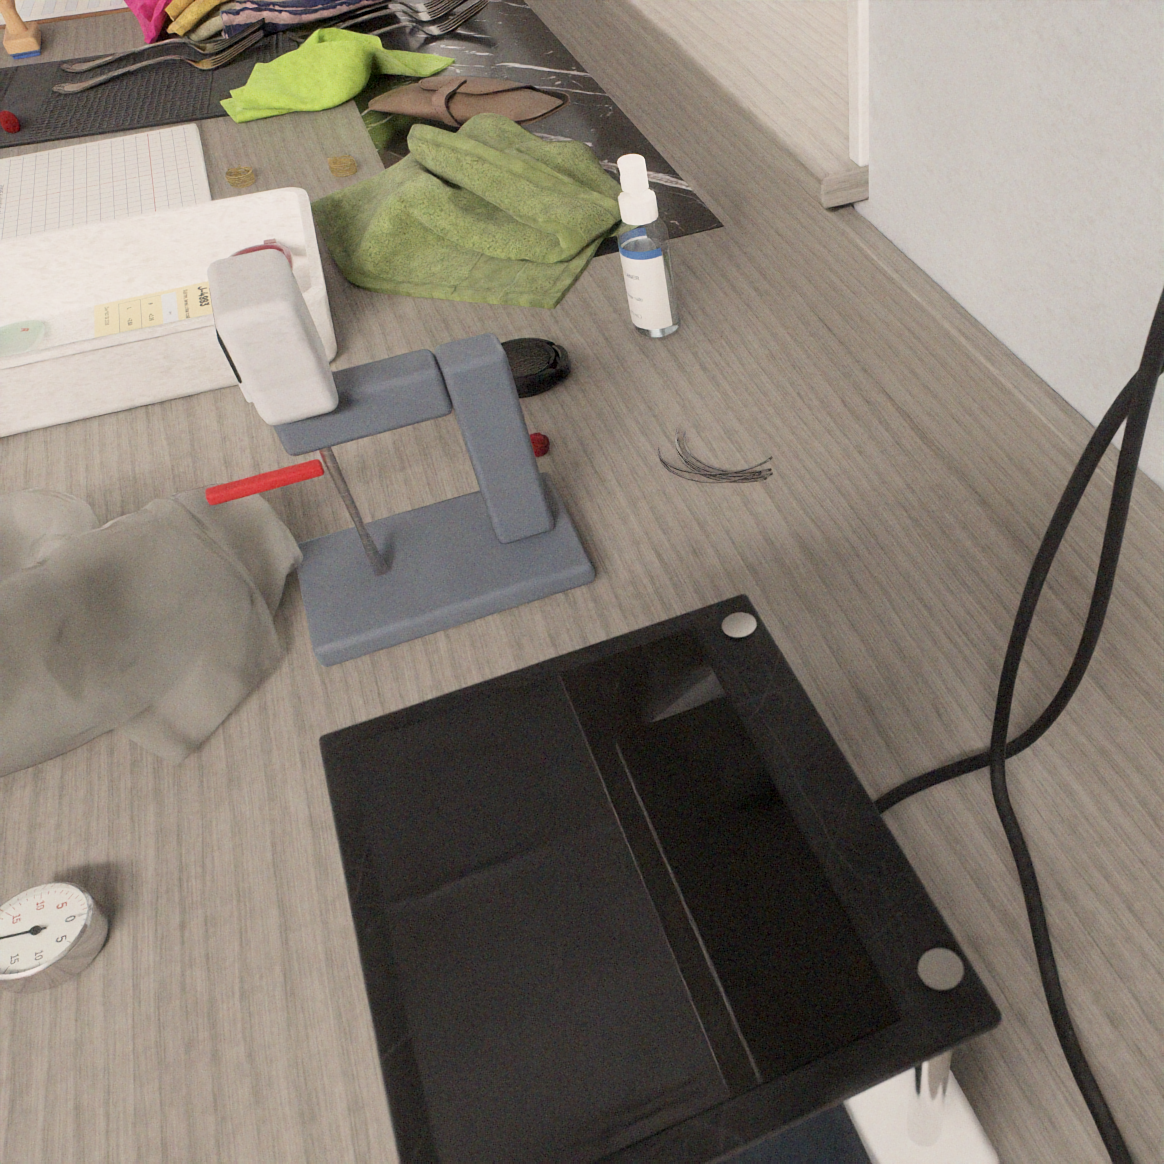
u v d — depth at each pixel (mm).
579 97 1003
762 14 815
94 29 1175
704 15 817
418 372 480
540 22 1146
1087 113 439
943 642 526
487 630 540
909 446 632
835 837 265
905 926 248
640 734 288
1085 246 470
